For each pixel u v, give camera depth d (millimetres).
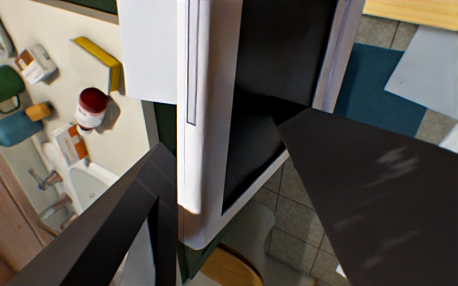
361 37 1154
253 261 1650
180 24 57
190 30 56
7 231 1071
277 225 2021
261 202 1976
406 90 1159
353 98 1293
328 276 2042
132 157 748
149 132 668
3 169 985
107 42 567
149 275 81
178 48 59
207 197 78
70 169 964
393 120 1258
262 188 1898
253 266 1624
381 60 1158
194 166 71
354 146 51
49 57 688
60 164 973
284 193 1823
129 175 88
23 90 828
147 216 91
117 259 70
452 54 1027
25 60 684
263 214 1933
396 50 1119
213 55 58
